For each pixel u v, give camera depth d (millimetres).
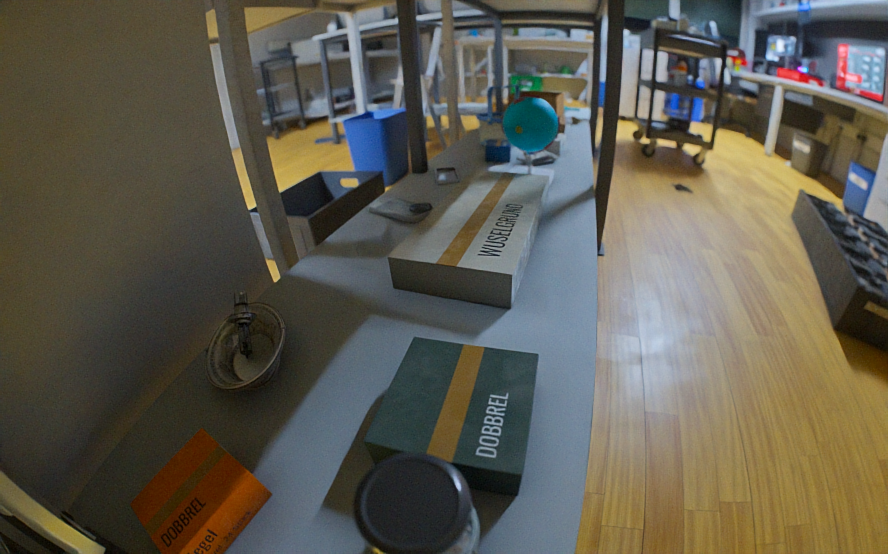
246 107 513
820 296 761
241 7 422
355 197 1080
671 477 450
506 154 1091
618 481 462
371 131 1398
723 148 2360
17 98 141
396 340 463
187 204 437
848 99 1144
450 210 652
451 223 605
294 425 353
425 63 4838
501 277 478
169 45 324
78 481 253
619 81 724
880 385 457
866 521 250
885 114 837
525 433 288
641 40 1854
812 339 630
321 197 1327
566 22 1923
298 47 3140
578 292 528
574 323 472
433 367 356
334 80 4373
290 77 3592
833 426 431
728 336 684
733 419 511
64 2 143
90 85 235
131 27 255
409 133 978
